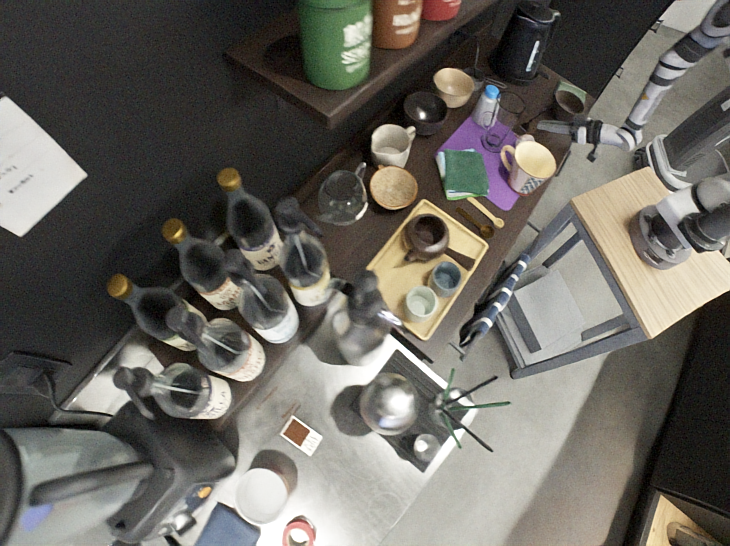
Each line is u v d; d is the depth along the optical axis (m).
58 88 0.287
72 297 0.448
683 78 2.373
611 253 0.780
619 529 1.211
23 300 0.380
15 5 0.235
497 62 1.020
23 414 0.480
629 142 0.727
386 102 0.896
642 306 0.724
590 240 0.820
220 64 0.434
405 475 0.611
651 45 2.553
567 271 1.683
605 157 1.998
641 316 0.714
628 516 1.228
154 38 0.336
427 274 0.763
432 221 0.784
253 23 0.429
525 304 1.358
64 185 0.348
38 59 0.261
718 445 1.075
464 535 1.229
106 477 0.274
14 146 0.282
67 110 0.306
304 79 0.394
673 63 0.578
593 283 1.655
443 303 0.737
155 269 0.576
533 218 1.805
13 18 0.238
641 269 0.762
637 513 1.219
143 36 0.324
